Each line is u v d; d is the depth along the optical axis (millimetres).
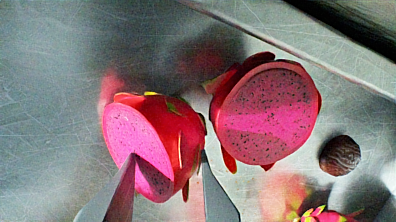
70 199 333
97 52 288
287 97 277
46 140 304
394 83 198
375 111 412
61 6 267
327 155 402
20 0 257
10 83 277
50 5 264
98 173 331
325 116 391
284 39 165
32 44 271
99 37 284
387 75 194
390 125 429
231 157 291
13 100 283
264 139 281
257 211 415
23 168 307
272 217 427
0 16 257
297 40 168
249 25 157
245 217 413
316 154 409
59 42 276
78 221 213
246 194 399
